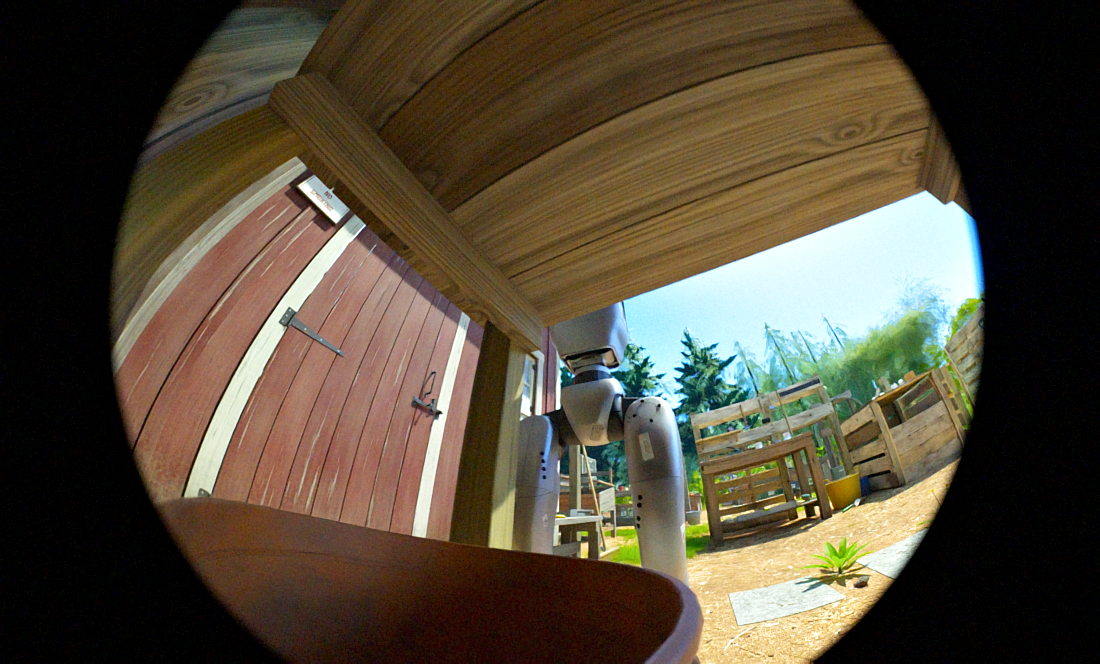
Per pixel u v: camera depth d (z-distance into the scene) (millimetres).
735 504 6406
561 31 170
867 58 101
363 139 219
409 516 1034
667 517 300
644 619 85
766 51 148
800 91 166
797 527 1381
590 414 495
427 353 1546
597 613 113
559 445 510
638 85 205
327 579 103
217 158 102
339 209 1204
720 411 2936
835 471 2731
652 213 318
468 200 315
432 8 146
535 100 224
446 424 1505
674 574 254
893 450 1098
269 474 598
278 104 141
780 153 228
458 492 299
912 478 844
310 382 885
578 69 198
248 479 520
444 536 1153
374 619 106
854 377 8083
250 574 57
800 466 1912
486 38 174
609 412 490
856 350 7839
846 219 270
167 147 159
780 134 211
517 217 333
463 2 145
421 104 220
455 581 155
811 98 167
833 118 174
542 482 422
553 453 474
